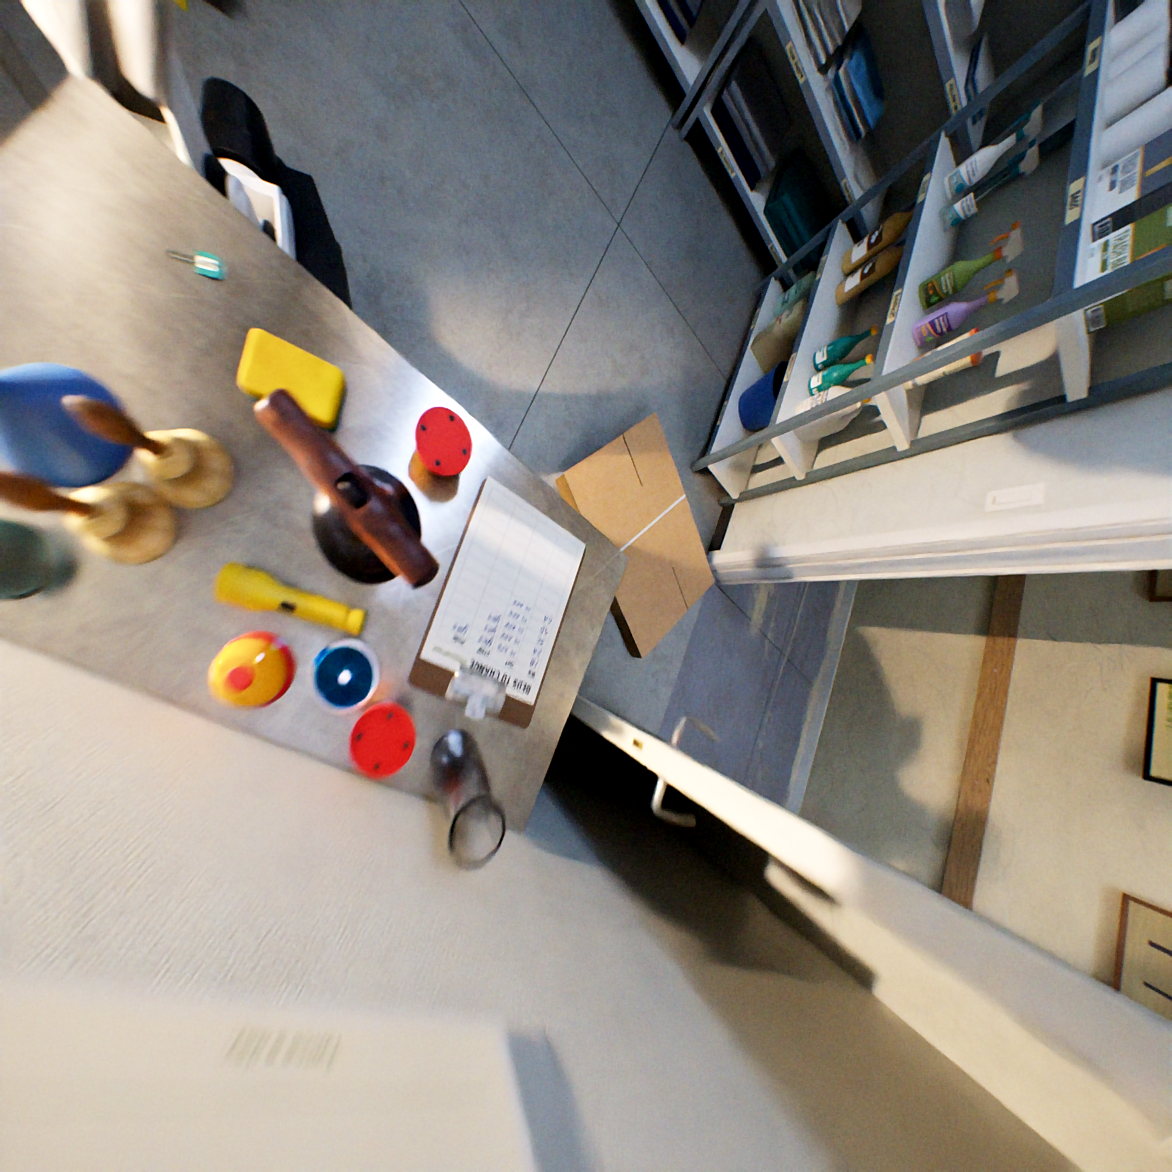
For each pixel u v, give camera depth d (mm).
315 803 396
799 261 2126
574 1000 341
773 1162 291
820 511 1571
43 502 275
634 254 1781
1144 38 977
